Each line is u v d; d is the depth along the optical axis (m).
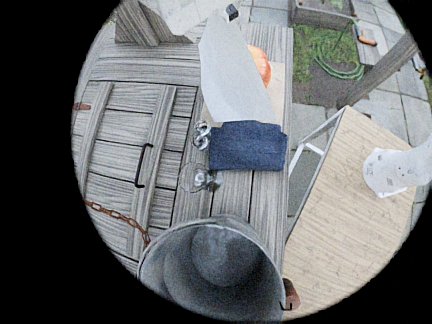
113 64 0.586
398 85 1.576
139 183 0.451
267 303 0.273
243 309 0.301
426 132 1.436
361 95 1.171
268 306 0.262
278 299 0.241
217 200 0.467
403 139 1.399
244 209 0.463
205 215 0.454
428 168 0.348
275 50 0.626
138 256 0.393
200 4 0.190
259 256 0.425
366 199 0.554
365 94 1.151
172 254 0.325
